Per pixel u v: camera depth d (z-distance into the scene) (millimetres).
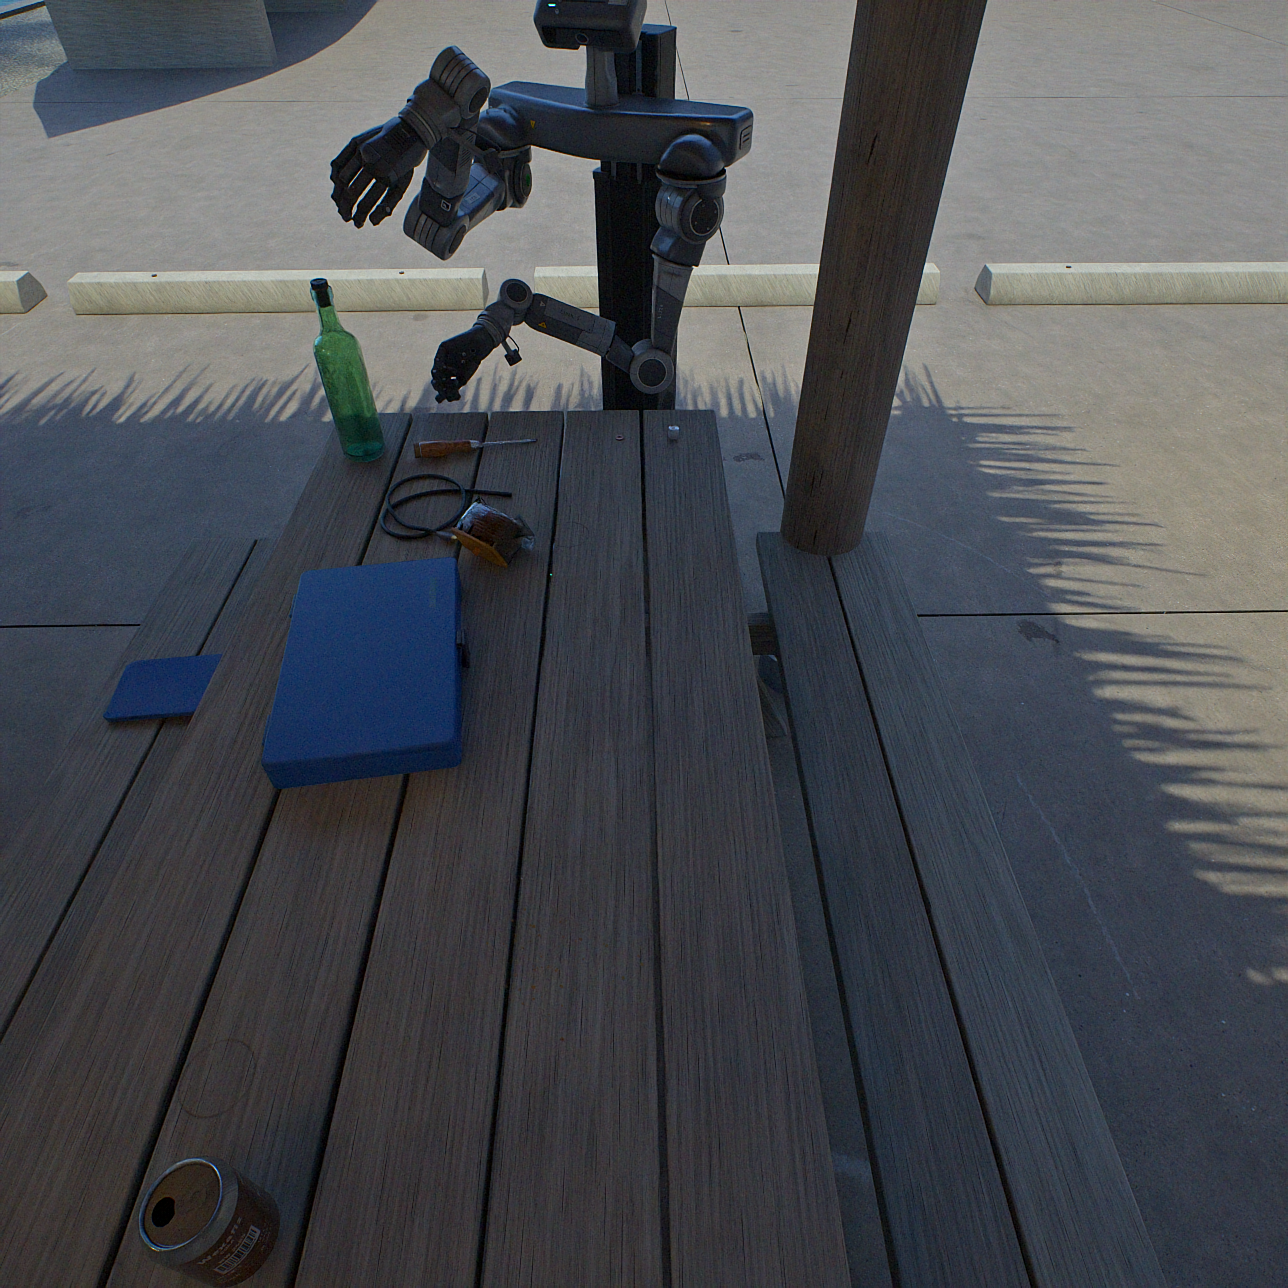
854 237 1319
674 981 805
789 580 1695
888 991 1096
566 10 1385
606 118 1502
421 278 3656
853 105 1221
